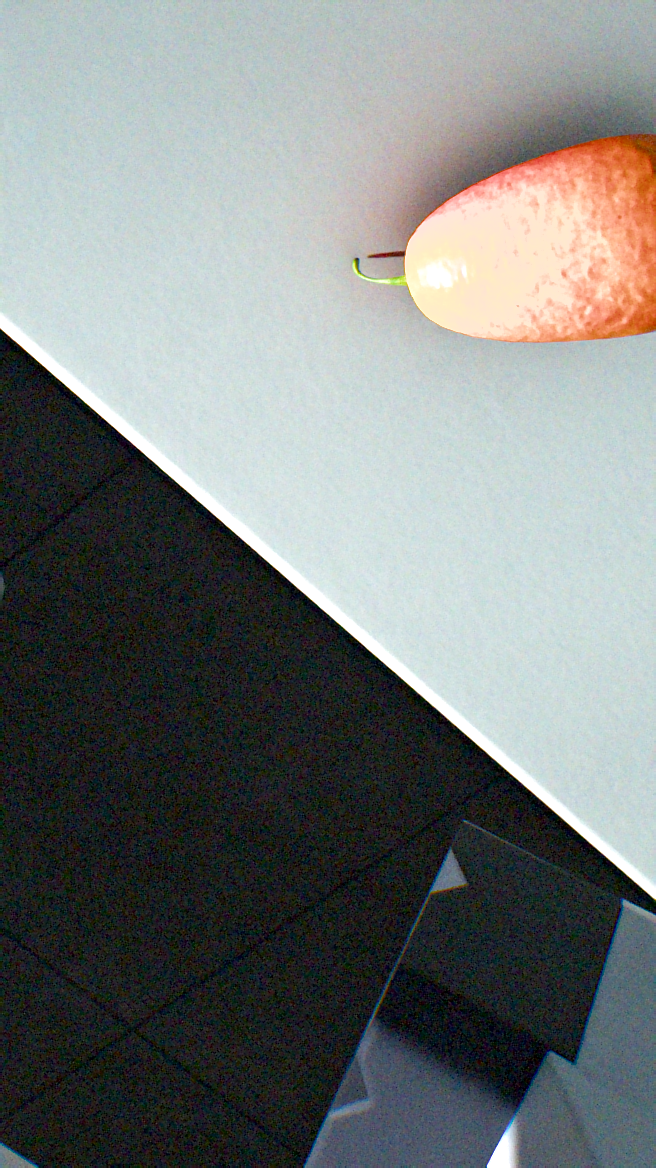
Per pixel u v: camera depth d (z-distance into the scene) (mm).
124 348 252
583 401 252
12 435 1134
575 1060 95
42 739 1228
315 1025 1319
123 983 1314
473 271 224
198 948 1296
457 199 231
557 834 1236
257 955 1295
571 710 273
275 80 235
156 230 245
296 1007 1313
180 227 244
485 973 99
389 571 265
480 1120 98
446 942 101
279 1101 1352
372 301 247
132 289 249
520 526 260
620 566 262
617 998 100
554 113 235
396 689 1195
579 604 265
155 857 1264
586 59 232
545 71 233
